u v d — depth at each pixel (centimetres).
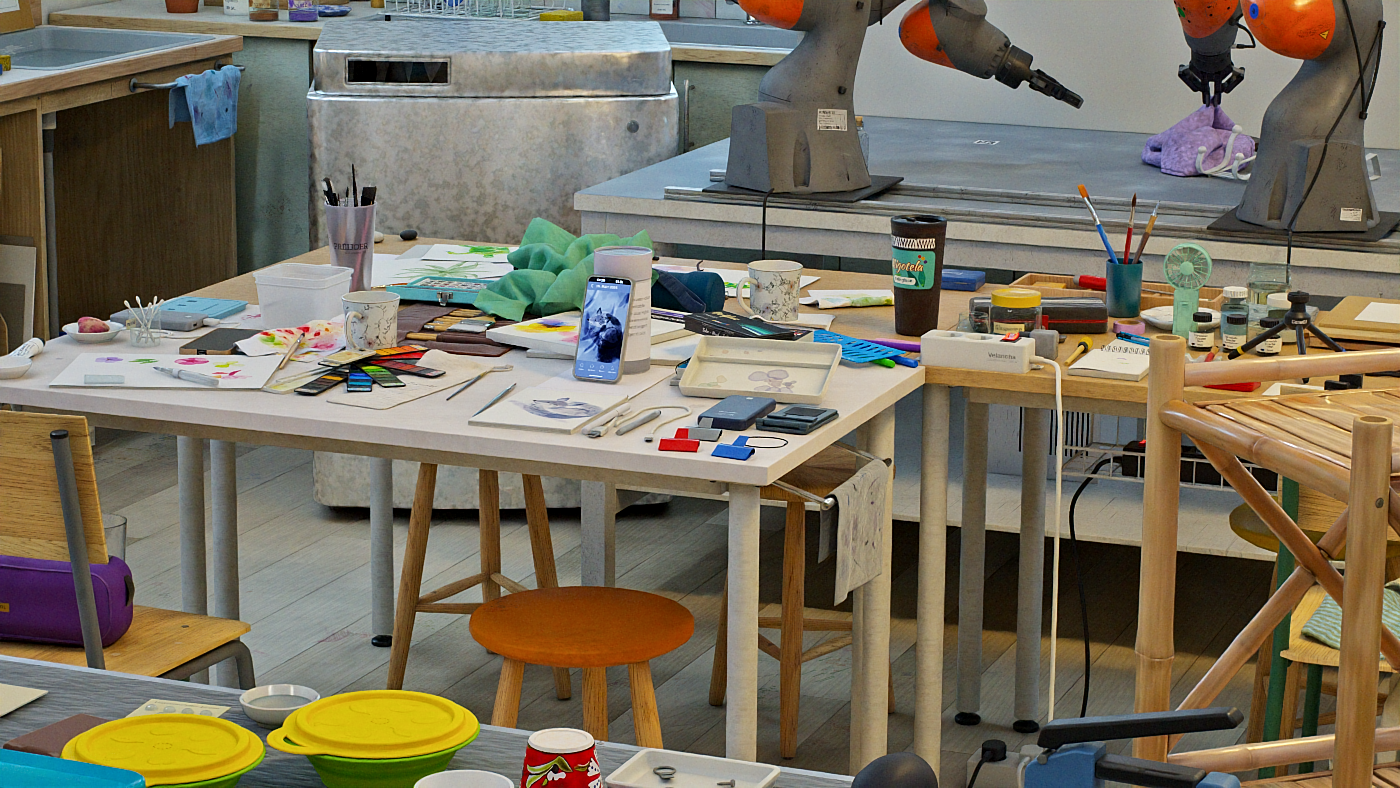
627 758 245.8
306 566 622.7
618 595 447.5
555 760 229.5
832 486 508.3
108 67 685.2
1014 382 455.6
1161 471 271.7
